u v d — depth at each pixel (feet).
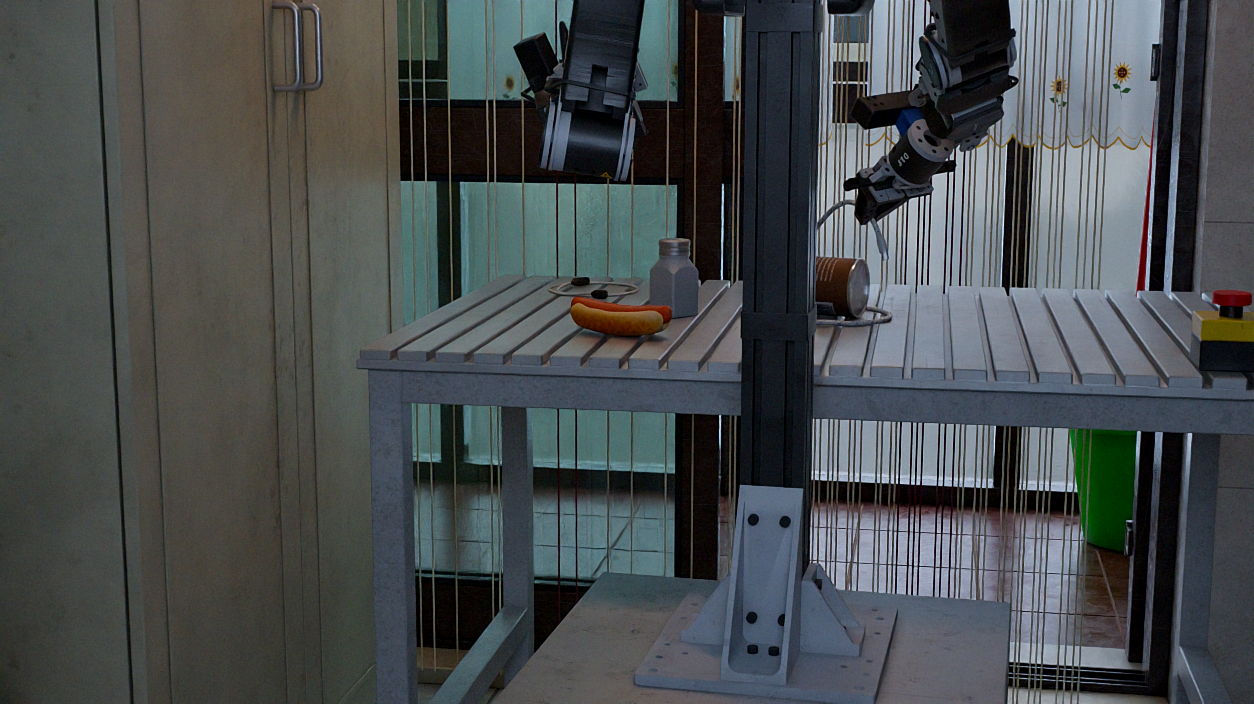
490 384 6.185
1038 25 12.091
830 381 5.933
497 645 7.864
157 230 5.851
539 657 5.342
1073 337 6.505
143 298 5.764
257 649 6.850
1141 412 5.798
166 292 5.935
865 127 6.342
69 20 5.513
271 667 7.003
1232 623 8.512
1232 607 8.498
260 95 6.692
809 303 5.175
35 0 5.522
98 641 5.881
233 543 6.578
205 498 6.311
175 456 6.049
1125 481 11.678
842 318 7.213
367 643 8.196
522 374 6.127
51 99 5.571
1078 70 12.127
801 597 5.272
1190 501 7.762
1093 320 6.920
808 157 5.038
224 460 6.469
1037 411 5.858
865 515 12.775
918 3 12.050
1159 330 6.674
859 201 6.616
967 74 5.512
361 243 7.919
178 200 6.004
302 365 7.233
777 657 5.178
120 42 5.543
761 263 5.156
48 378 5.744
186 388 6.119
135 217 5.687
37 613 5.905
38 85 5.570
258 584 6.838
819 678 5.078
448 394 6.219
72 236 5.640
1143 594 9.346
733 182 8.510
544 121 4.953
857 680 5.062
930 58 5.501
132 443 5.737
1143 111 12.078
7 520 5.865
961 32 5.247
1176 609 8.683
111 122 5.553
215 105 6.282
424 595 9.625
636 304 7.331
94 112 5.551
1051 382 5.802
